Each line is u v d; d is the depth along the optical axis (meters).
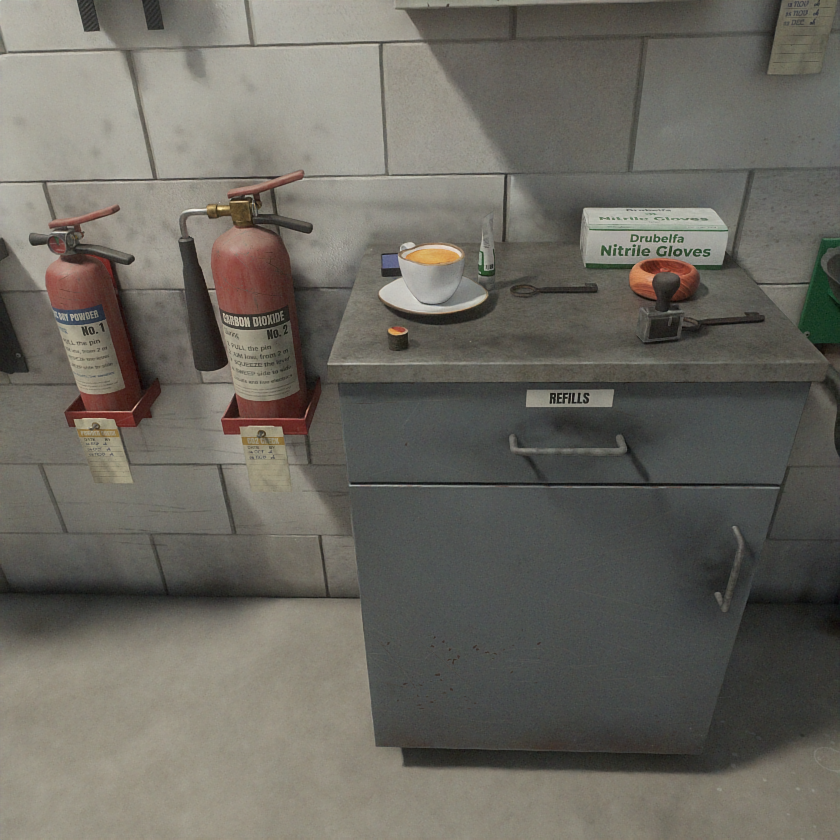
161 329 1.408
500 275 1.142
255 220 1.184
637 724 1.265
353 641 1.665
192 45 1.138
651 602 1.105
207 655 1.642
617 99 1.152
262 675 1.591
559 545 1.052
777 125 1.162
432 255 1.025
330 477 1.583
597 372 0.889
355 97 1.168
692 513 1.010
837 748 1.407
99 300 1.266
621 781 1.362
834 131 1.163
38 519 1.686
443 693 1.243
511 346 0.927
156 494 1.631
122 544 1.718
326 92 1.166
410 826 1.302
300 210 1.270
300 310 1.373
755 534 1.025
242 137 1.209
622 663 1.182
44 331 1.421
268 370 1.273
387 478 1.001
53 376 1.476
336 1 1.097
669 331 0.913
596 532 1.036
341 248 1.304
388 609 1.139
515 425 0.945
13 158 1.245
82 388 1.344
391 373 0.903
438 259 1.010
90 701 1.546
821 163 1.190
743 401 0.911
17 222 1.305
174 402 1.497
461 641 1.171
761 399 0.908
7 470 1.613
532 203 1.246
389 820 1.312
